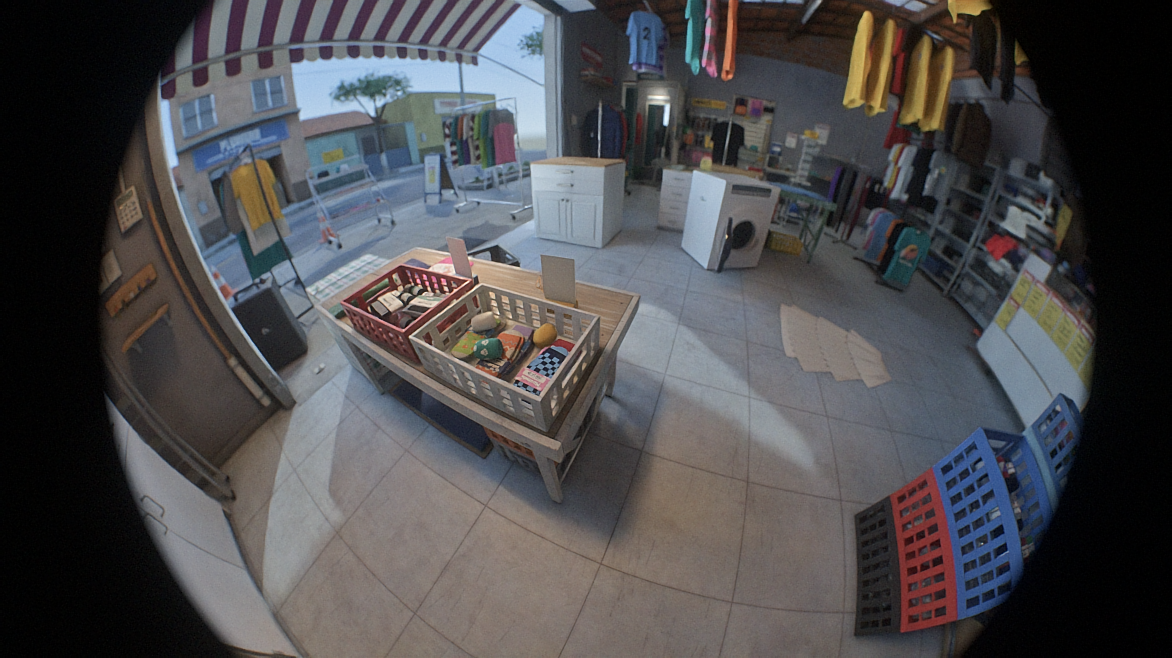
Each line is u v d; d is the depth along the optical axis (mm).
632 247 2668
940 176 1422
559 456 503
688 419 1146
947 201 2234
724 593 587
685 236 2591
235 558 290
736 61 3978
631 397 1247
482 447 998
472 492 858
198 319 534
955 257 2095
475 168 8566
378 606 467
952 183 2177
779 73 3776
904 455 843
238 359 740
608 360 701
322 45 1190
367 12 1232
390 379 1251
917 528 392
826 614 446
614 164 2365
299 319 1615
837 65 3152
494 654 437
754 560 658
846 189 2917
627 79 4461
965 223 2038
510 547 717
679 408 1195
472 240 2785
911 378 1232
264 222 1211
